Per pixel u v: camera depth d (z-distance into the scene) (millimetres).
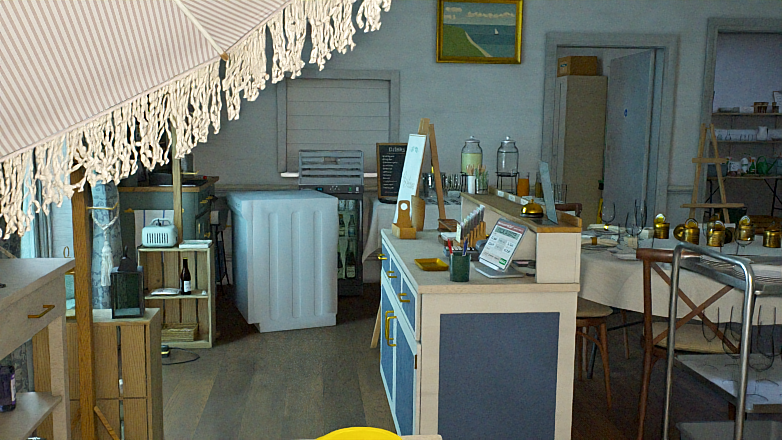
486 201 3170
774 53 9574
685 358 2546
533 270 2614
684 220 6463
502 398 2440
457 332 2391
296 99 6113
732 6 6245
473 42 6023
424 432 2429
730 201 9790
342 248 6050
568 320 2431
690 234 3711
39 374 2686
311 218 4712
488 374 2423
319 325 4829
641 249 2838
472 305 2387
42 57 816
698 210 6438
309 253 4738
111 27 848
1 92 820
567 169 7688
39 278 2210
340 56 5945
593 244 3555
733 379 2362
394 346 2979
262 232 4603
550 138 6213
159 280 4450
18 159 910
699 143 6033
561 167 7728
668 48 6218
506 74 6113
